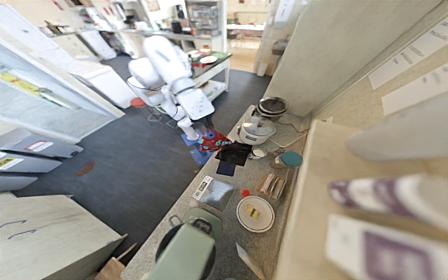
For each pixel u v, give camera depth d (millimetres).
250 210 545
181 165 1648
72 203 1271
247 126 684
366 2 452
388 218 173
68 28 3393
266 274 412
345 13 493
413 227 166
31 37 1676
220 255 485
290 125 931
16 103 2685
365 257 118
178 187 1465
